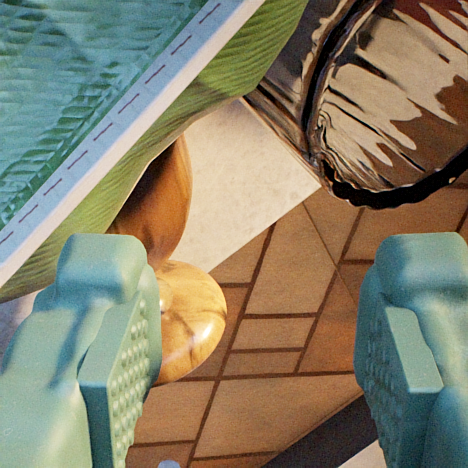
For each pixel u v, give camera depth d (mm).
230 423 1765
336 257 1608
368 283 180
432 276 171
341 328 1718
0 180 217
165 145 256
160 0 206
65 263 179
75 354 168
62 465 156
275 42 237
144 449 1723
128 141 202
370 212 1575
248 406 1755
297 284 1613
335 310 1684
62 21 206
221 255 588
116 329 173
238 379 1701
